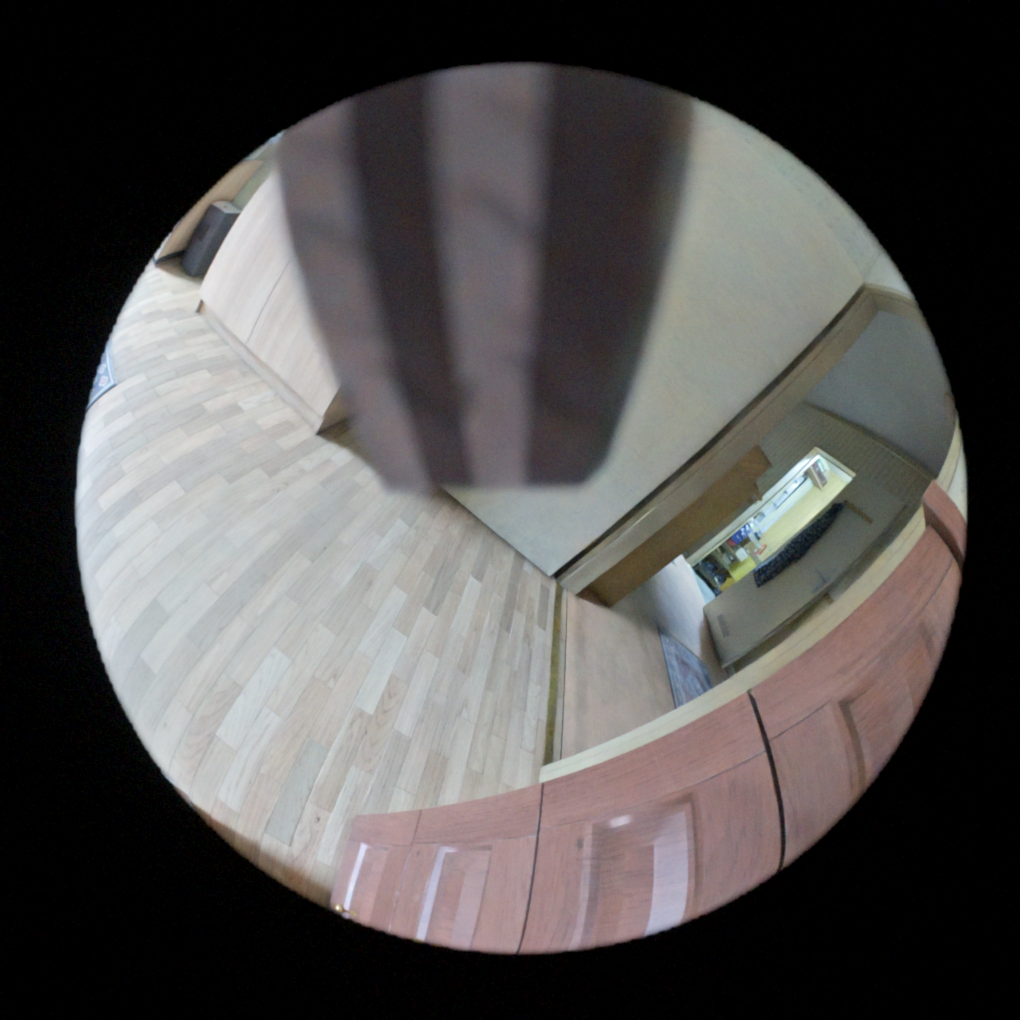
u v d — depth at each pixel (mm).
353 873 309
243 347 1042
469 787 706
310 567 826
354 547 977
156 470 595
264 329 968
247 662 559
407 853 297
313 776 499
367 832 385
